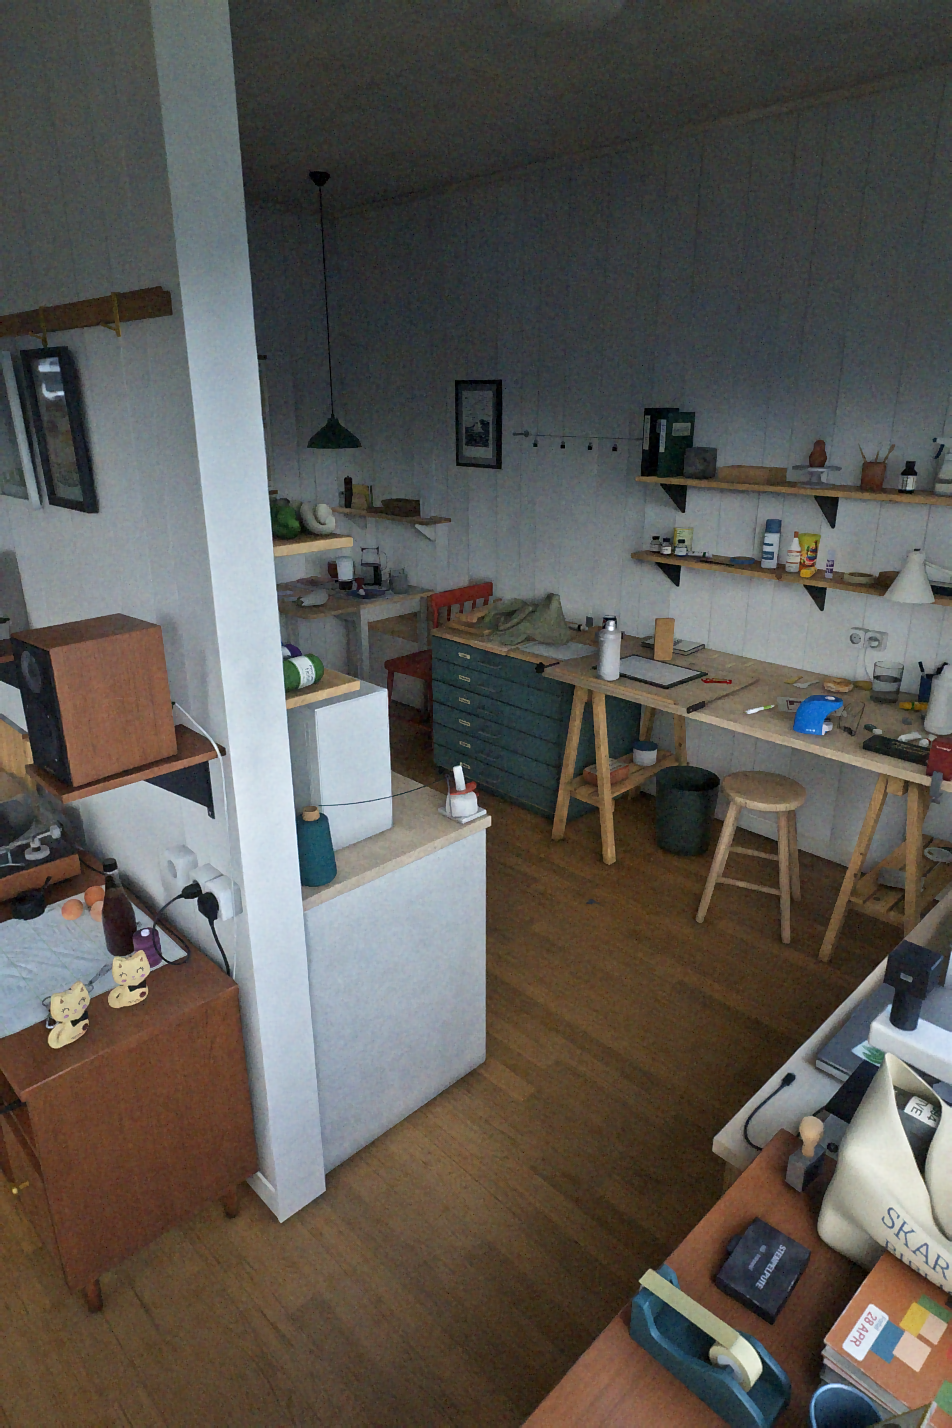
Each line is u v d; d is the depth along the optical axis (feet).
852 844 10.936
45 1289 5.823
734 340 10.469
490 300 13.011
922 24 7.422
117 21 4.108
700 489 11.269
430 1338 5.517
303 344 15.217
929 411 9.142
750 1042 8.039
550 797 11.954
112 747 4.687
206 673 5.086
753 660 11.158
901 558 9.696
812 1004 8.540
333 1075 6.473
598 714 10.603
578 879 10.754
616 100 9.318
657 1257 6.034
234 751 5.054
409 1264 5.987
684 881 10.706
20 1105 5.531
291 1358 5.403
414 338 14.352
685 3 7.018
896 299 9.112
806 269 9.684
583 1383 2.651
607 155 11.069
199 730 5.344
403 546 15.832
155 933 5.780
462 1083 7.564
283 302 14.770
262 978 5.613
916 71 8.454
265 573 4.915
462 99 9.280
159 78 3.926
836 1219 3.013
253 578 4.870
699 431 11.083
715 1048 7.966
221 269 4.329
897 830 10.476
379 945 6.483
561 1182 6.610
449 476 14.540
